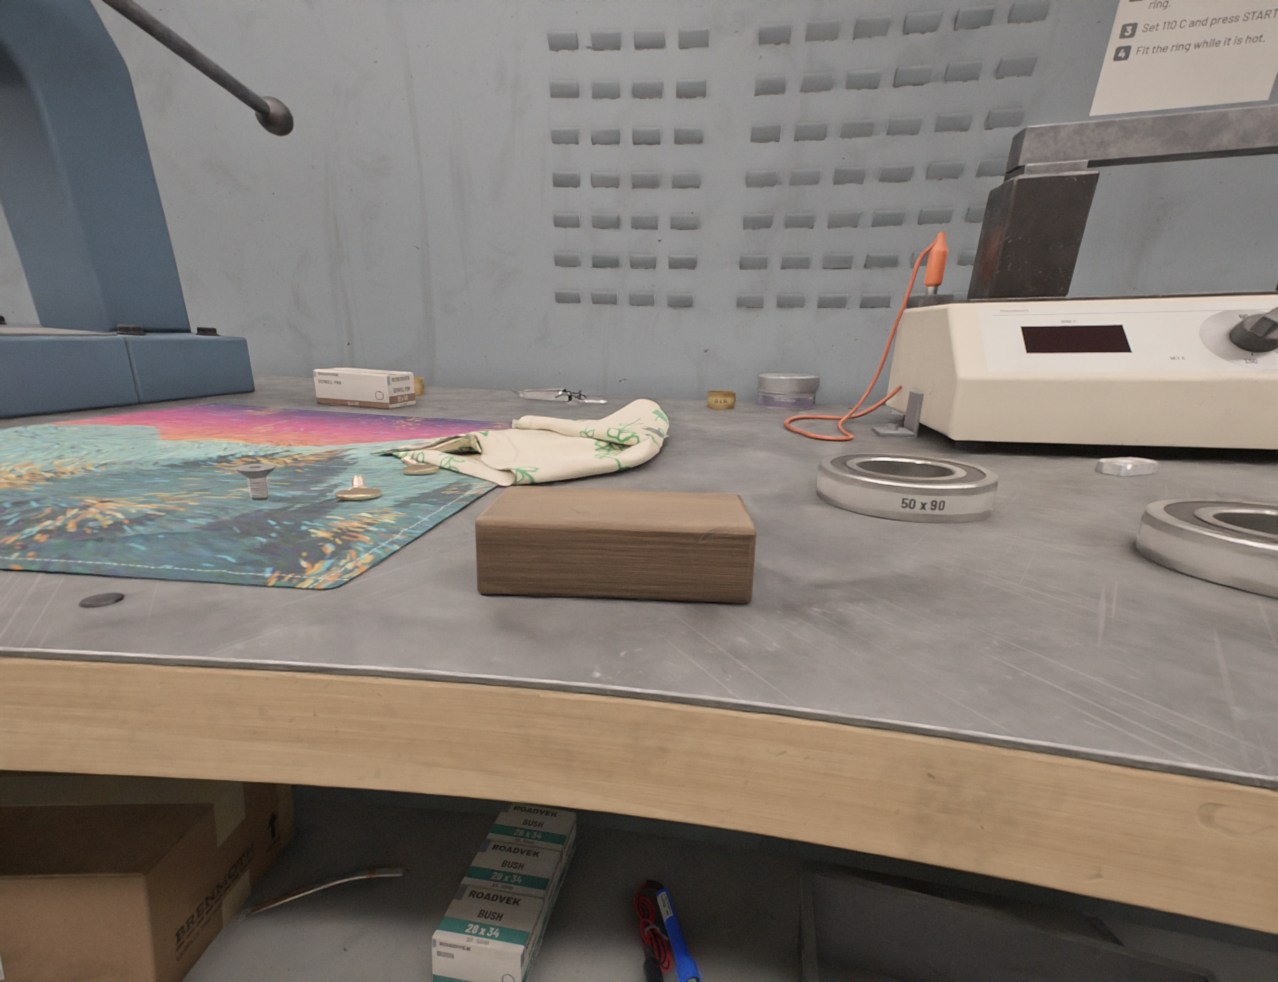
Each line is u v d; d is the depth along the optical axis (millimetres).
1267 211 754
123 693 198
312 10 828
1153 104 741
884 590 250
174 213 913
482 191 849
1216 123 561
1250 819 163
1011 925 787
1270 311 484
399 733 191
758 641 206
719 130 795
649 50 786
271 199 890
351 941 872
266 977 835
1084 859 171
